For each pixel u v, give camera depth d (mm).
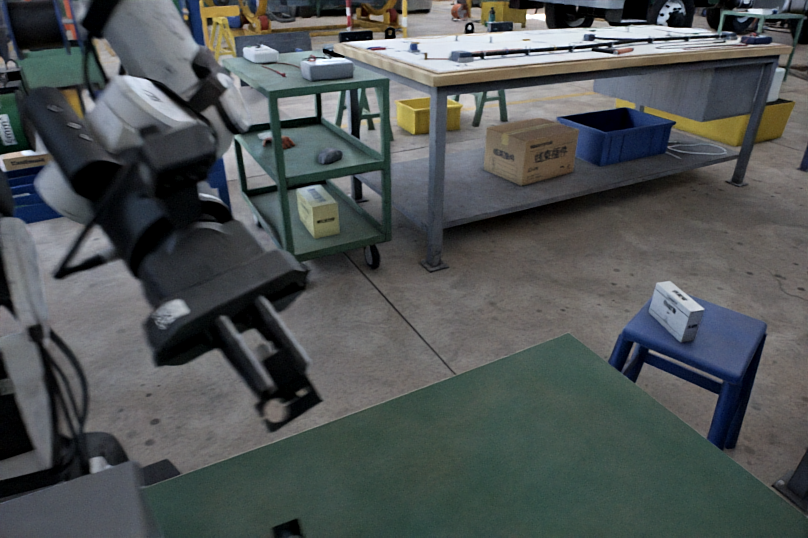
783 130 4284
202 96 647
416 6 13573
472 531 414
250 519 422
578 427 506
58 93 409
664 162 3157
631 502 434
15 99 1689
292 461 473
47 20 1618
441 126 2138
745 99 3092
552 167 2890
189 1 1826
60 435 622
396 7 13542
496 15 10765
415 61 2223
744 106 3117
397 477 458
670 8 7442
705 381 1511
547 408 528
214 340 369
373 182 2860
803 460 1352
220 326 365
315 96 2693
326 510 430
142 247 387
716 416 1220
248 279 380
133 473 330
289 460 474
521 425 509
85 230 378
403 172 2990
